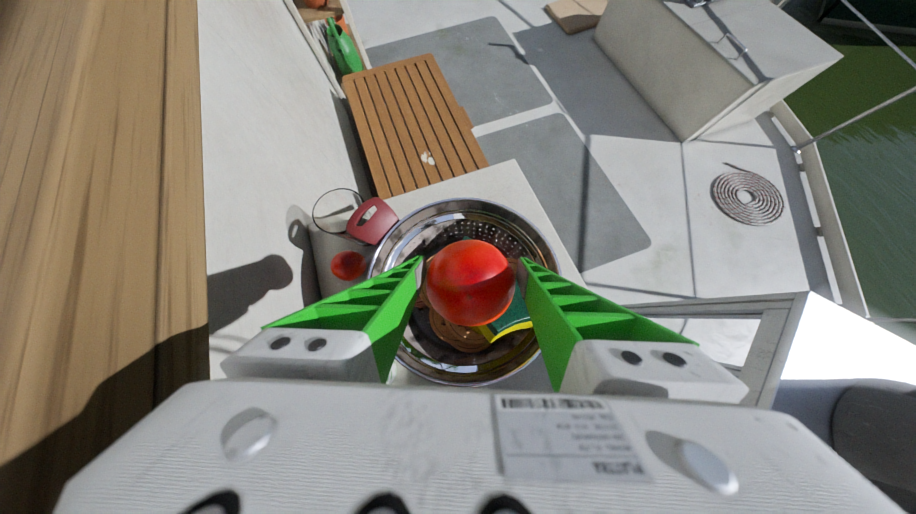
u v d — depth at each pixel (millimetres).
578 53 1617
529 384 343
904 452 275
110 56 82
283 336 59
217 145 298
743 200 1236
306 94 724
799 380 343
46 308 51
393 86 986
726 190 1244
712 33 1118
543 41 1665
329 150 742
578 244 1182
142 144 81
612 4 1450
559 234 1202
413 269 109
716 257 1144
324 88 988
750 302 459
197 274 83
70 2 83
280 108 513
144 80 91
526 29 1710
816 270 1112
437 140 910
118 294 62
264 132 416
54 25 115
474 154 866
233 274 253
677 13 1174
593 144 1374
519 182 450
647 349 55
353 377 54
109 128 74
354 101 964
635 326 70
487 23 1741
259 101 438
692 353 54
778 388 341
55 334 50
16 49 110
